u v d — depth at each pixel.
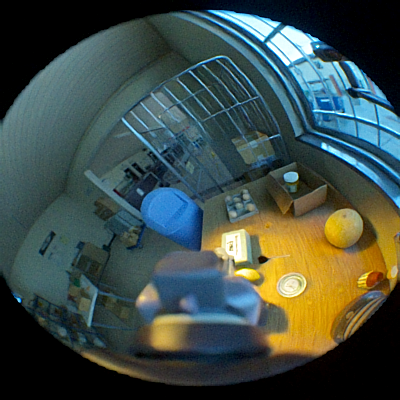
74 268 1.688
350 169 0.224
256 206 0.602
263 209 0.561
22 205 0.642
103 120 1.390
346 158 0.222
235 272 0.402
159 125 6.379
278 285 0.260
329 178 0.400
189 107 1.367
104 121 1.408
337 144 0.280
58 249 1.793
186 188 3.347
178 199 0.993
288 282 0.255
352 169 0.202
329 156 0.325
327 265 0.210
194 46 0.292
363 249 0.133
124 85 0.971
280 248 0.375
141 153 12.446
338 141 0.262
